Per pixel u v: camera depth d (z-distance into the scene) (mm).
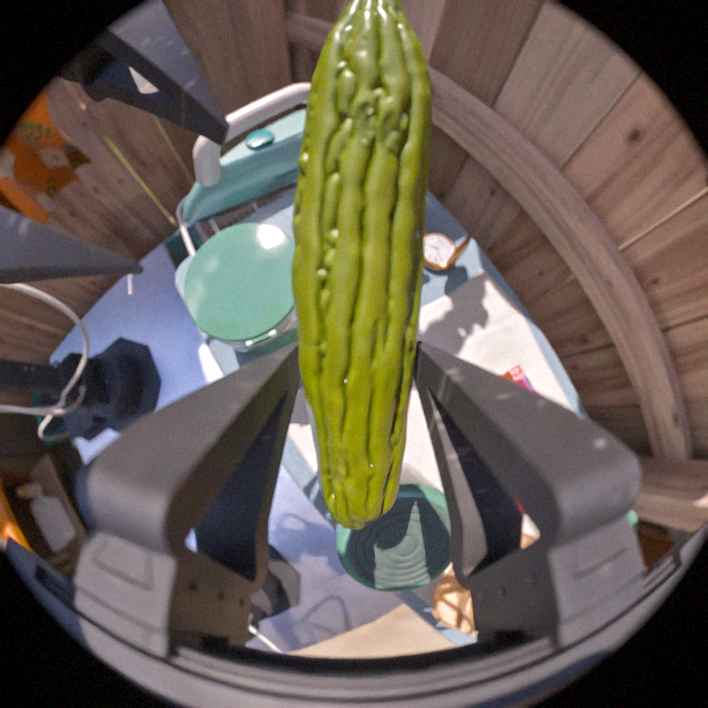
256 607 366
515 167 334
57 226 535
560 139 260
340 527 212
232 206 387
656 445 305
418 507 211
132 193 694
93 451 478
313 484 320
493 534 58
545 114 250
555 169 298
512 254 509
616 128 172
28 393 866
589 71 141
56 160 236
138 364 510
